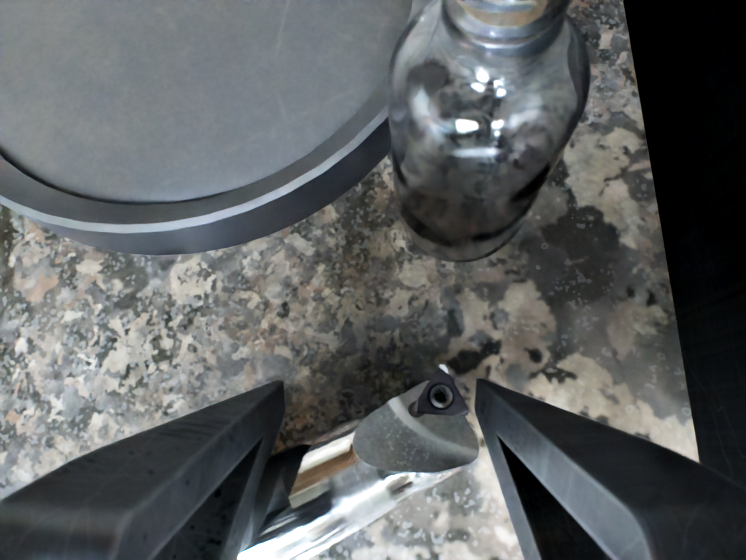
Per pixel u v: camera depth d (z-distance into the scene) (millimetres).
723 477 77
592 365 150
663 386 147
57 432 154
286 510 119
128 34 171
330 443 127
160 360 158
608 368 149
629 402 147
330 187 157
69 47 171
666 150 215
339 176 155
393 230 164
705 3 184
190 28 170
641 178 164
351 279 161
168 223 145
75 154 160
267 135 158
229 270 164
